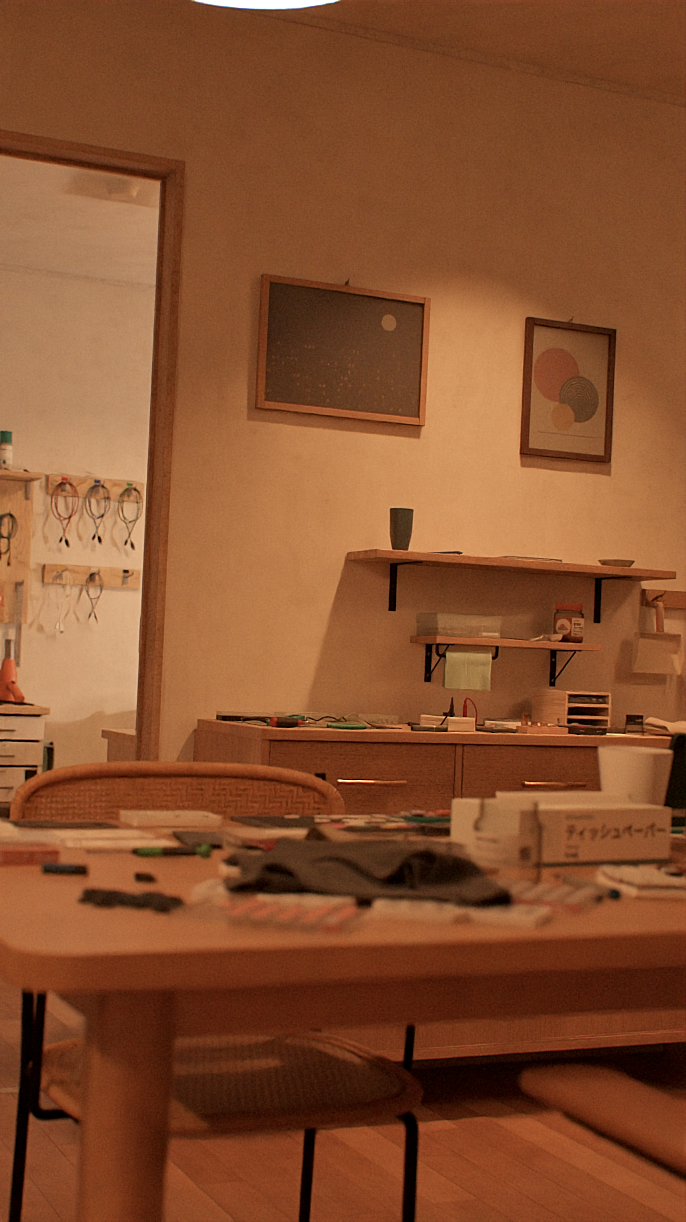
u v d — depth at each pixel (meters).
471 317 3.833
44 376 6.184
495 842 1.548
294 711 3.639
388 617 3.737
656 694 4.038
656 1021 3.566
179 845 1.789
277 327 3.620
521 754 3.404
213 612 3.563
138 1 3.506
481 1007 1.351
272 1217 2.701
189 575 3.541
